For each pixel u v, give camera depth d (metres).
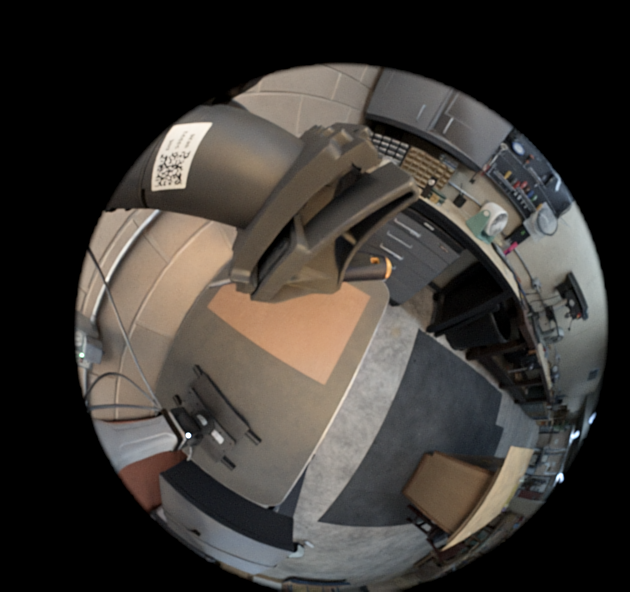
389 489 0.968
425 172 0.550
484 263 0.606
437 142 0.275
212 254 0.373
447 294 1.485
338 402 0.383
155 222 0.109
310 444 0.334
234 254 0.059
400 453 1.115
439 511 0.468
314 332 0.423
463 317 1.056
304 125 0.211
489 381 1.608
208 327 0.358
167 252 0.198
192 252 0.287
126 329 0.125
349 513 0.812
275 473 0.283
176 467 0.166
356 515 0.808
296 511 0.744
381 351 1.376
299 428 0.342
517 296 0.547
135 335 0.164
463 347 1.429
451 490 0.570
